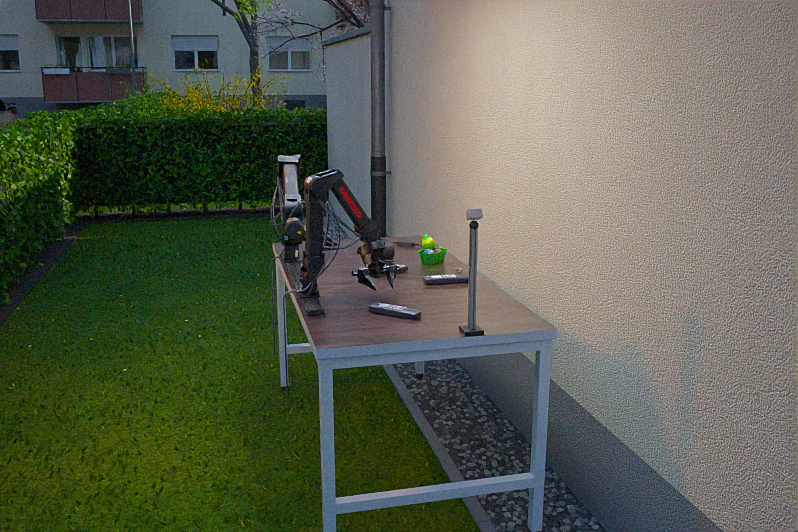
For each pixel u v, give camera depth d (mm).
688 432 2021
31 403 3450
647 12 2100
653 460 2198
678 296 2034
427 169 4404
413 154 4697
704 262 1915
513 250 3175
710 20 1835
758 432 1748
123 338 4337
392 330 2289
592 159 2462
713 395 1907
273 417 3362
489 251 3460
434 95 4181
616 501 2425
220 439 3153
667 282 2082
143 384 3670
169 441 3132
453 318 2405
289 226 2777
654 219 2128
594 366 2526
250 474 2873
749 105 1718
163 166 8062
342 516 2596
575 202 2597
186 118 7921
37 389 3652
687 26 1926
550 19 2705
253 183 8327
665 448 2133
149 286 5493
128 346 4252
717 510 1913
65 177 7413
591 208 2487
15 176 5233
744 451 1800
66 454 3015
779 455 1683
